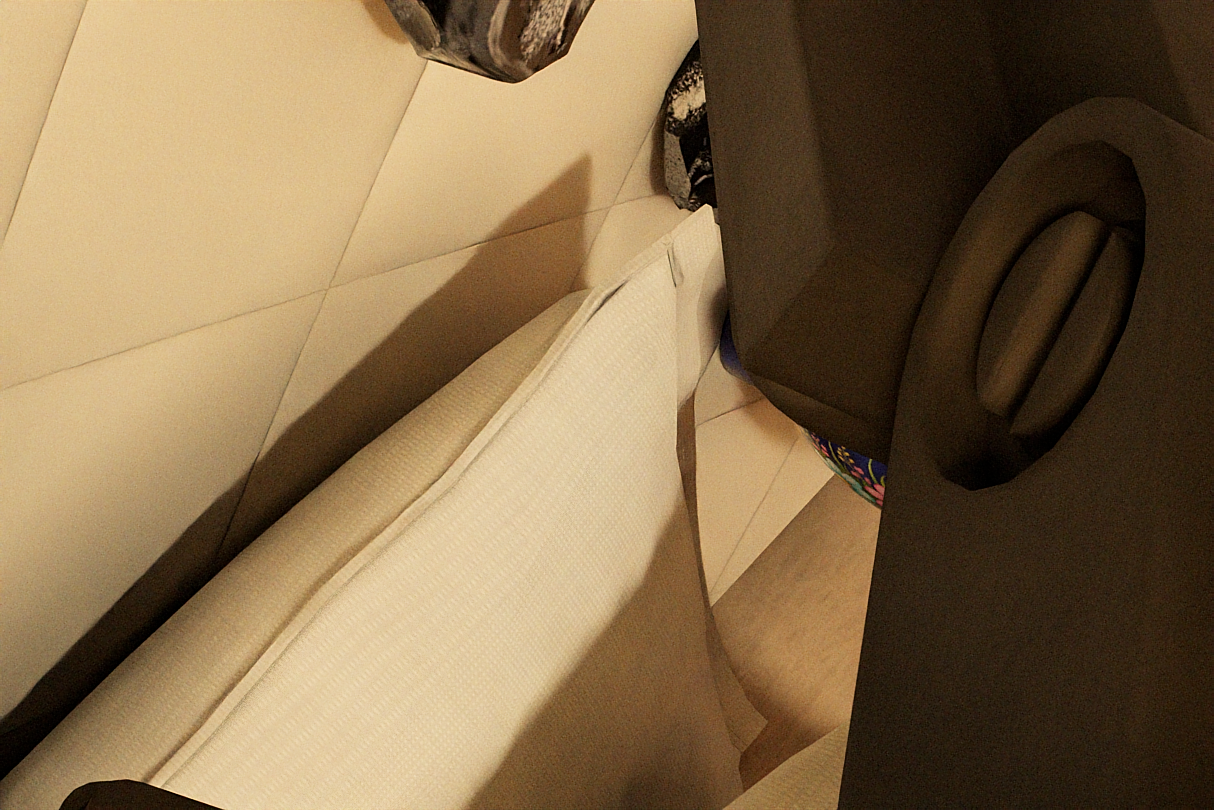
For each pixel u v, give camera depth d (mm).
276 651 525
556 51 492
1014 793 55
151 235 483
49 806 524
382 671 531
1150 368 56
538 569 544
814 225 69
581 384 548
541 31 481
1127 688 53
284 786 523
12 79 412
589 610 561
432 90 537
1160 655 53
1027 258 64
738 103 77
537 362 547
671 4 603
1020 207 65
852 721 63
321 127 509
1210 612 54
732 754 739
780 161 73
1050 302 63
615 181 646
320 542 540
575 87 592
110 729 530
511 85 565
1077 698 54
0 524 506
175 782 519
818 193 69
